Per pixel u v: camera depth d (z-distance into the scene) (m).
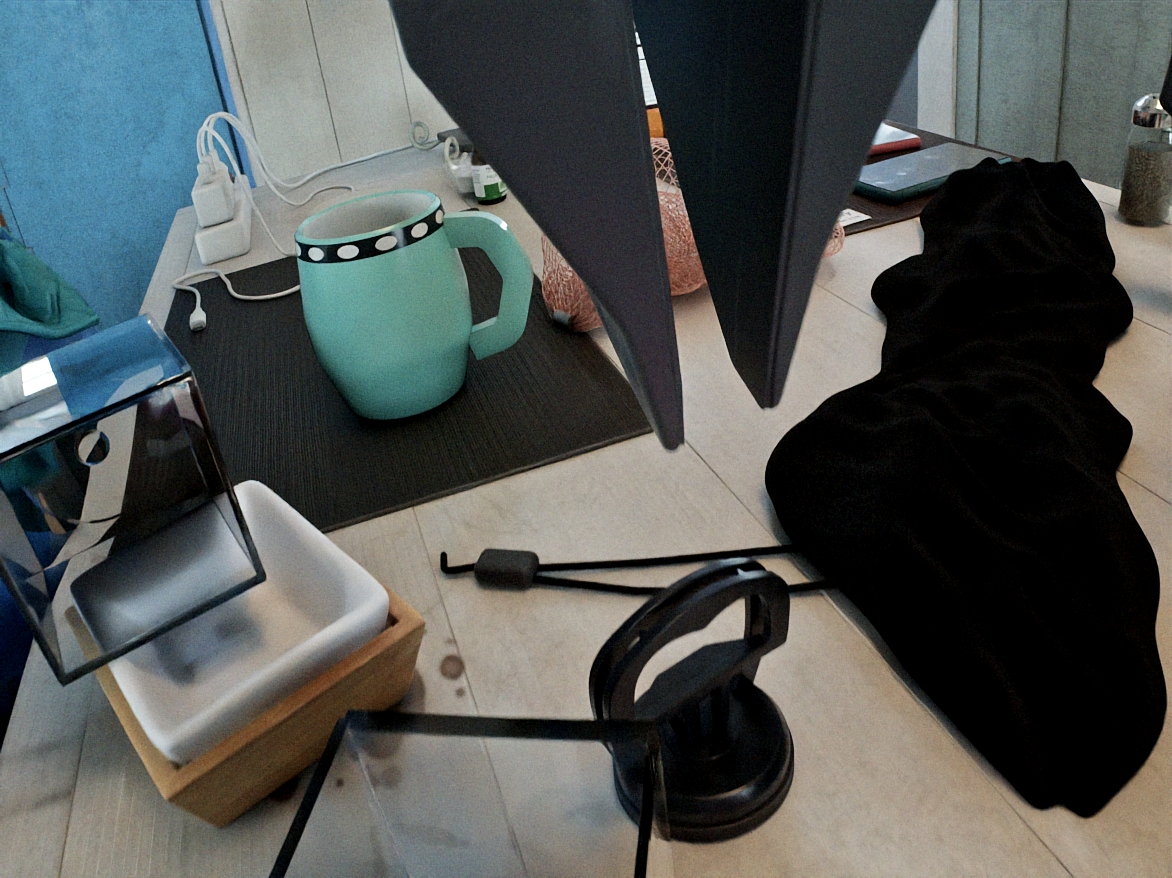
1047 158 1.692
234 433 0.495
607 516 0.380
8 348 0.561
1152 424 0.373
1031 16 1.627
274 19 1.394
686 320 0.538
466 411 0.475
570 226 0.094
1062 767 0.230
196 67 1.387
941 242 0.556
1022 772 0.229
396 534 0.391
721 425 0.429
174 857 0.256
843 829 0.235
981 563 0.280
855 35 0.090
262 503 0.337
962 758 0.247
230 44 1.385
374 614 0.275
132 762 0.292
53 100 1.328
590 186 0.092
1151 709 0.231
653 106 0.921
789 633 0.304
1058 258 0.482
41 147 1.350
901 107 2.298
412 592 0.354
